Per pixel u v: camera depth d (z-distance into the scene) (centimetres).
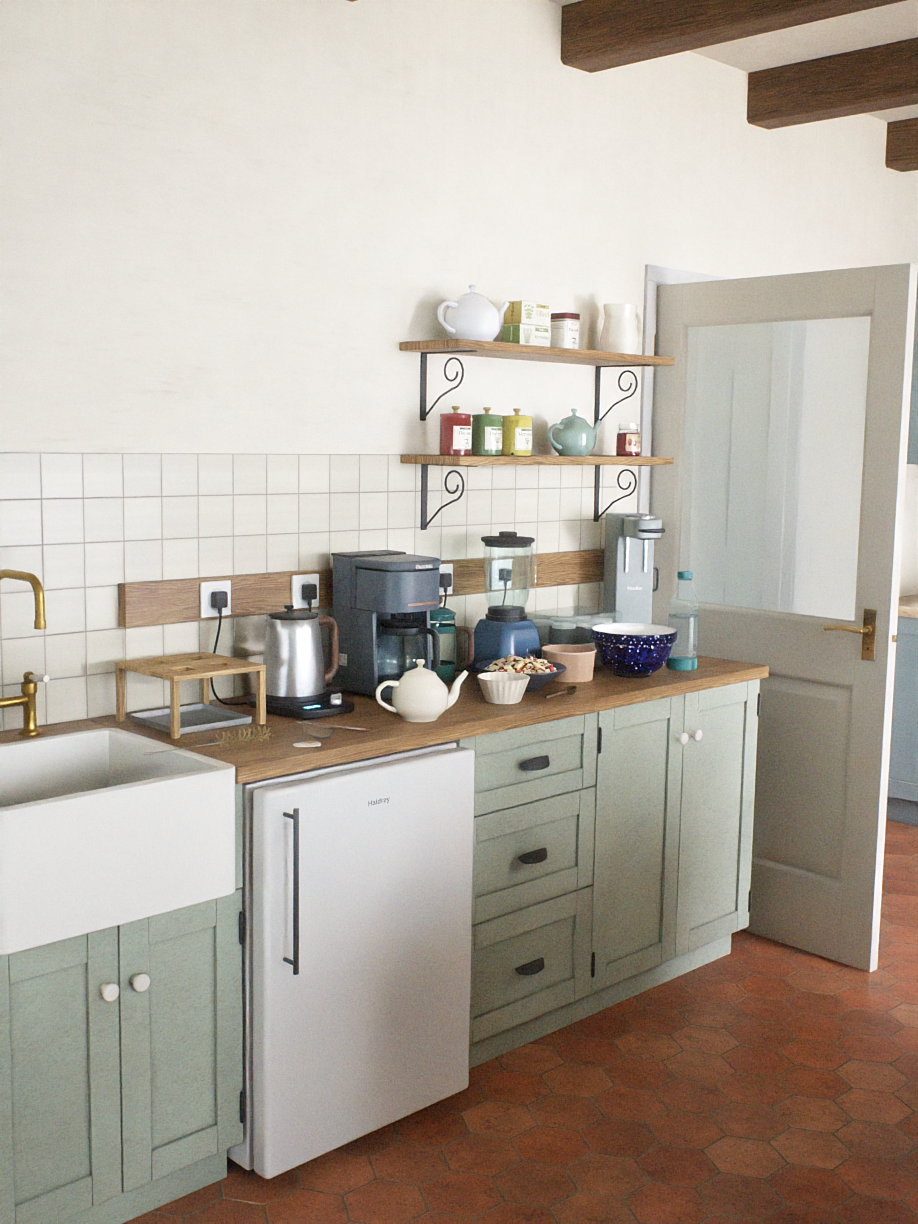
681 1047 346.5
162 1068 261.8
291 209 332.0
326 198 339.2
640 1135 302.2
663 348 435.1
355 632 336.4
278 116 326.5
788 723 410.8
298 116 330.7
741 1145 298.7
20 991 238.7
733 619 422.6
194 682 324.8
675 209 438.5
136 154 301.0
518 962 333.4
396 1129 303.0
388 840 287.6
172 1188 272.8
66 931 239.4
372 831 284.1
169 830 252.5
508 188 384.0
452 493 363.0
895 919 442.7
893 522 379.6
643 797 362.9
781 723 412.7
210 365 320.2
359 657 336.1
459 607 385.7
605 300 418.6
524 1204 274.2
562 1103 316.2
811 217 495.3
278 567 339.0
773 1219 270.4
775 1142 300.2
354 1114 288.8
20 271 284.8
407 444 366.8
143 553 311.3
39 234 286.9
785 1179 285.2
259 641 337.1
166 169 306.6
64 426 295.4
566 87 396.6
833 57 436.1
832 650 397.2
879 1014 368.6
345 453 351.9
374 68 345.7
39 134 284.7
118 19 294.6
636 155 422.0
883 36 415.8
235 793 266.4
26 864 232.6
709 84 444.5
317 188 336.9
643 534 398.1
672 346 432.4
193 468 318.5
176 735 287.1
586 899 348.5
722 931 395.5
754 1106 316.3
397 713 317.3
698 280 448.8
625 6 375.7
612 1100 318.0
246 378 327.7
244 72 318.5
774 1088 325.3
